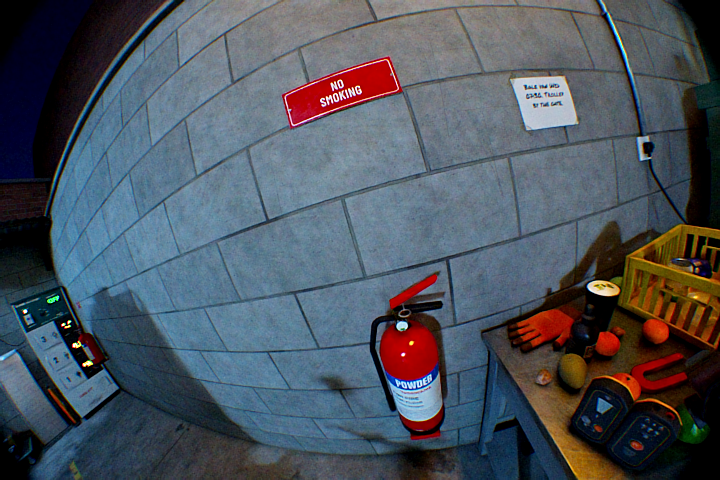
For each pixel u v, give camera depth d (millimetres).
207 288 581
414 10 315
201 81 415
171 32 372
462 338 505
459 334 503
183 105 439
